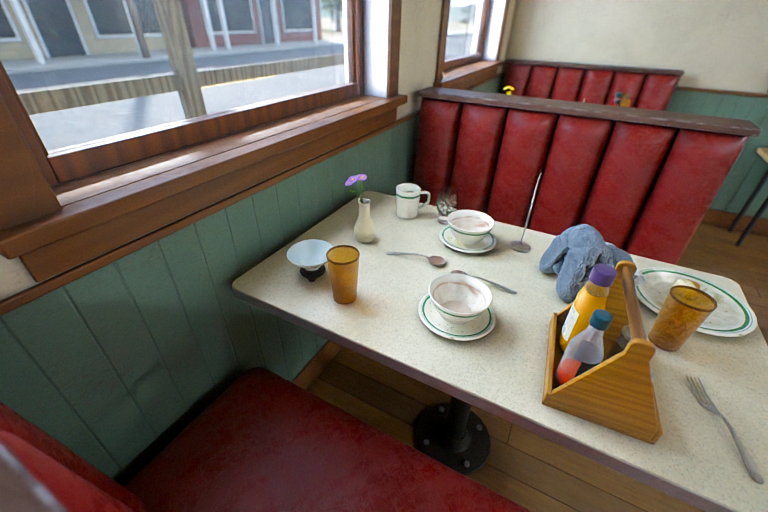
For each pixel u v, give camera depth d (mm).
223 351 1025
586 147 1363
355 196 1434
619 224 1414
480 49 2666
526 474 1255
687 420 623
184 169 740
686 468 556
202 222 839
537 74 2796
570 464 1286
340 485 792
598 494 1207
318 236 1113
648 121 1245
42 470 331
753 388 681
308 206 1181
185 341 895
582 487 1224
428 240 1106
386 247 1068
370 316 823
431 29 1608
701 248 2530
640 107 2587
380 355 737
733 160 1198
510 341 767
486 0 2494
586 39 2645
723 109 2475
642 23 2461
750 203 2594
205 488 782
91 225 595
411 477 813
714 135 1190
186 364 919
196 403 990
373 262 1002
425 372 697
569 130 1371
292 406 954
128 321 750
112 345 734
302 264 919
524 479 1241
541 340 771
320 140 1121
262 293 882
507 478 1243
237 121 966
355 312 833
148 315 786
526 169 1496
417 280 938
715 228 2779
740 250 2518
